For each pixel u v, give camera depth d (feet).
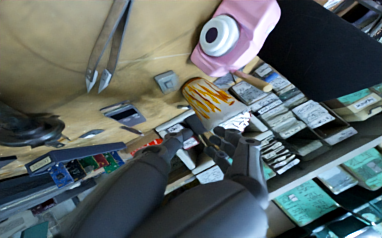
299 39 0.411
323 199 1.073
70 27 0.221
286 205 1.093
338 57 0.377
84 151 0.769
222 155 0.438
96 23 0.234
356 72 0.368
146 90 0.542
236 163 0.225
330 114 1.290
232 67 0.404
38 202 0.883
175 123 1.338
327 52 0.386
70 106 0.403
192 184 1.974
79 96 0.383
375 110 1.111
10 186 0.646
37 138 0.316
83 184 1.816
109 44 0.282
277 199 1.104
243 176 0.186
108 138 0.890
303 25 0.396
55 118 0.386
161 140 1.416
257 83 0.276
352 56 0.363
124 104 0.521
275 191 1.071
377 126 1.197
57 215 2.124
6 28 0.186
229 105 0.554
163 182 0.173
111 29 0.234
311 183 1.099
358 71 0.365
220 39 0.326
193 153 1.625
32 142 0.316
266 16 0.273
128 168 0.166
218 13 0.328
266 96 1.236
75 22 0.218
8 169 0.589
